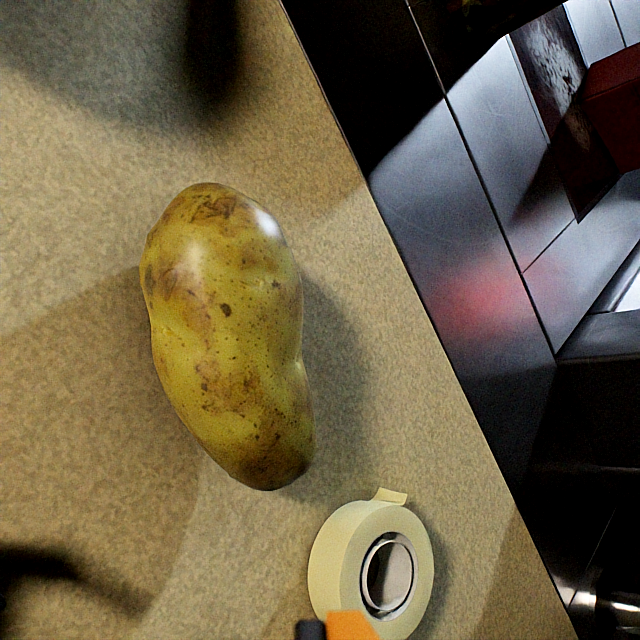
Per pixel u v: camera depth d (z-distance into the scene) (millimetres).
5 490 174
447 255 323
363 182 288
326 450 253
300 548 238
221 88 241
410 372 292
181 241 177
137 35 220
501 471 332
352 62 294
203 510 213
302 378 198
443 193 328
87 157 202
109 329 199
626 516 420
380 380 278
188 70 232
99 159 204
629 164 474
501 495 328
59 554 181
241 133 245
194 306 174
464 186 342
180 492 208
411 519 252
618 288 440
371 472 268
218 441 180
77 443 188
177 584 203
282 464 190
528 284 373
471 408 322
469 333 327
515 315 359
